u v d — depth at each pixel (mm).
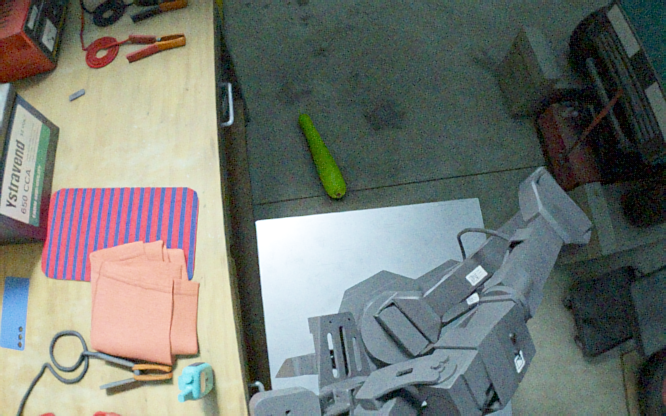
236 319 660
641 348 1062
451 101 1761
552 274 1559
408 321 593
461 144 1704
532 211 404
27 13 637
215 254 666
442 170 1667
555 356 1465
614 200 1372
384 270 744
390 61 1808
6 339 603
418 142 1698
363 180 1643
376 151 1680
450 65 1817
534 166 1696
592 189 1289
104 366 605
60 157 705
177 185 696
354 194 1625
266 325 719
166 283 618
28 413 570
